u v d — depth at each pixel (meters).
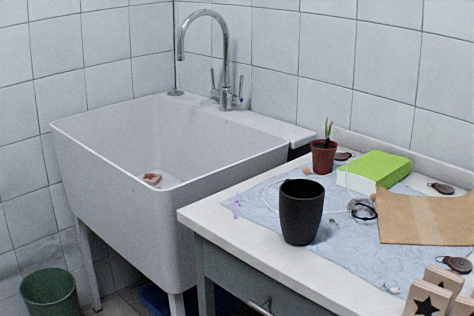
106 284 1.954
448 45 1.047
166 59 1.845
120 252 1.389
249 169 1.259
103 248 1.891
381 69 1.215
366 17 1.199
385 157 1.171
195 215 0.993
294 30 1.395
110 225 1.370
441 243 0.865
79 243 1.721
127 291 2.010
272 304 0.880
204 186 1.159
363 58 1.247
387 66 1.199
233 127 1.525
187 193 1.125
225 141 1.569
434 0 1.034
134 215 1.209
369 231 0.926
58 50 1.503
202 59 1.750
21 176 1.537
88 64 1.606
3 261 1.559
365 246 0.877
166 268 1.191
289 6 1.380
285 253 0.865
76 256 1.802
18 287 1.632
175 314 1.276
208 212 1.005
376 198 1.026
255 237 0.916
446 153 1.137
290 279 0.801
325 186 1.114
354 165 1.128
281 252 0.868
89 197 1.427
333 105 1.372
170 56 1.854
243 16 1.532
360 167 1.116
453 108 1.087
